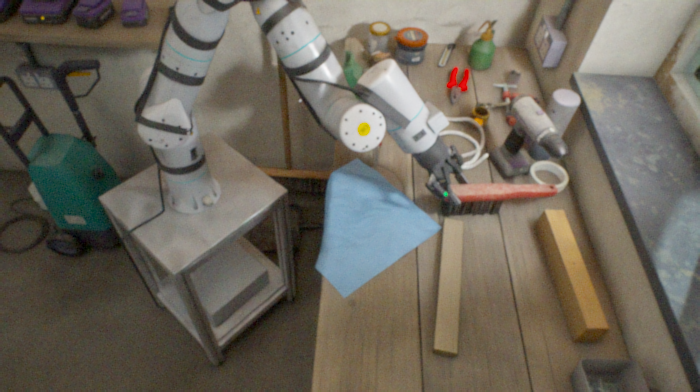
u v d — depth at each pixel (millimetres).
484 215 1199
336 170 1285
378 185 1241
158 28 1528
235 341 1914
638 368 889
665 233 947
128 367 1839
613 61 1257
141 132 1105
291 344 1911
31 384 1791
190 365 1849
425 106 1030
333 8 1671
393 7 1653
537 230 1161
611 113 1180
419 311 1033
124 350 1881
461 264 1080
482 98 1497
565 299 1022
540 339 993
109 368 1835
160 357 1866
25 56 1918
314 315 1993
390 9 1659
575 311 980
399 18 1683
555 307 1040
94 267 2117
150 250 1347
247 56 1847
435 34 1720
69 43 1505
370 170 1277
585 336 964
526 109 1149
